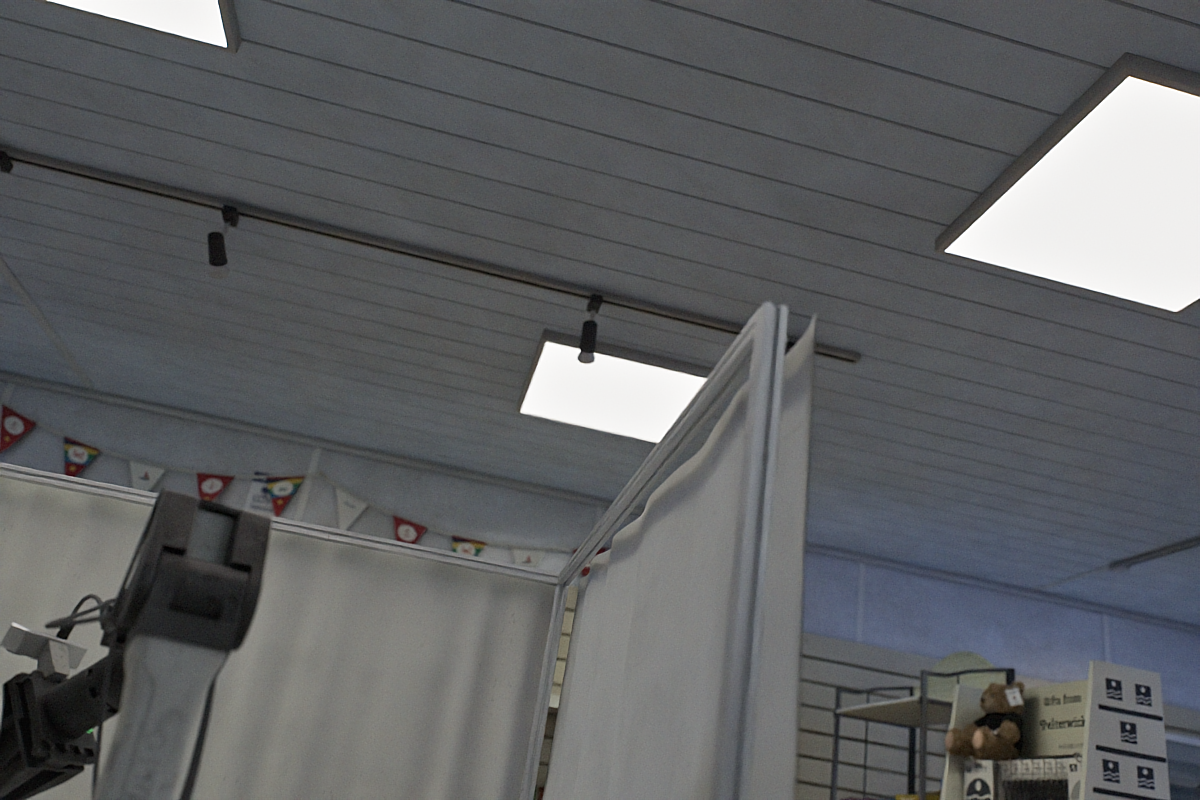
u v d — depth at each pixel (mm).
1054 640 4389
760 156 1956
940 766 4041
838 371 2765
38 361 3684
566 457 3766
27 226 2706
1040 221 1953
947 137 1828
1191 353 2386
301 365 3325
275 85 1984
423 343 3012
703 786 743
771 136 1900
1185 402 2616
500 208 2268
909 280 2282
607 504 4172
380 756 1574
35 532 1602
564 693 1625
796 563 706
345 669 1620
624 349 2821
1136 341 2375
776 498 775
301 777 1533
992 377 2653
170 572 728
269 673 1585
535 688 1666
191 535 810
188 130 2173
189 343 3298
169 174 2351
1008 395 2735
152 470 3817
